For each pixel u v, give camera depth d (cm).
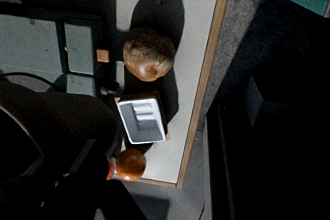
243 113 150.6
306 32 119.2
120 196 9.2
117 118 57.2
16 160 19.9
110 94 53.5
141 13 42.8
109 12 43.4
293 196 107.2
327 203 106.1
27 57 39.9
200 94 50.8
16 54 39.8
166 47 41.7
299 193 109.0
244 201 102.9
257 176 114.6
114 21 44.2
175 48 45.8
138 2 41.8
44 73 43.3
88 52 40.0
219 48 129.1
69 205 9.0
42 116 12.7
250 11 116.8
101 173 12.6
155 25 43.8
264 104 110.0
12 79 44.6
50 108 13.5
